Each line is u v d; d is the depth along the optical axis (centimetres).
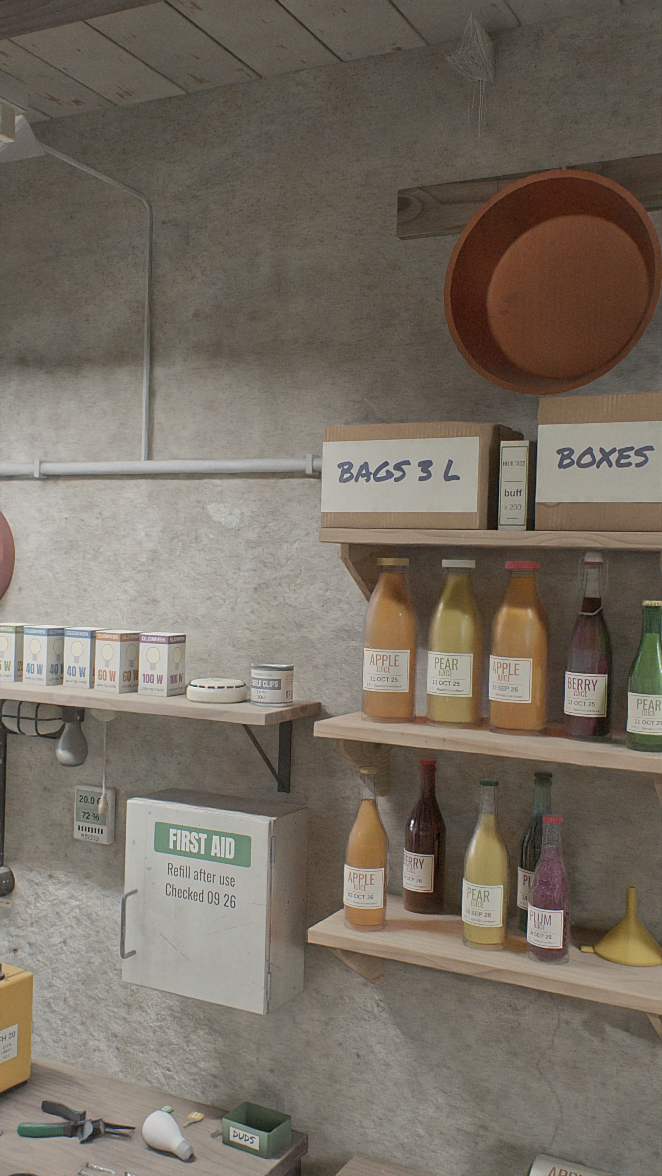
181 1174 187.3
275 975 192.9
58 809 227.7
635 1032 175.6
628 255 171.5
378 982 192.6
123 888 220.4
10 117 152.2
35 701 204.6
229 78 205.7
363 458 171.3
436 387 190.4
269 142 205.1
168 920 198.8
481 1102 187.1
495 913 166.4
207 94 211.1
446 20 181.9
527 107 183.2
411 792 192.6
